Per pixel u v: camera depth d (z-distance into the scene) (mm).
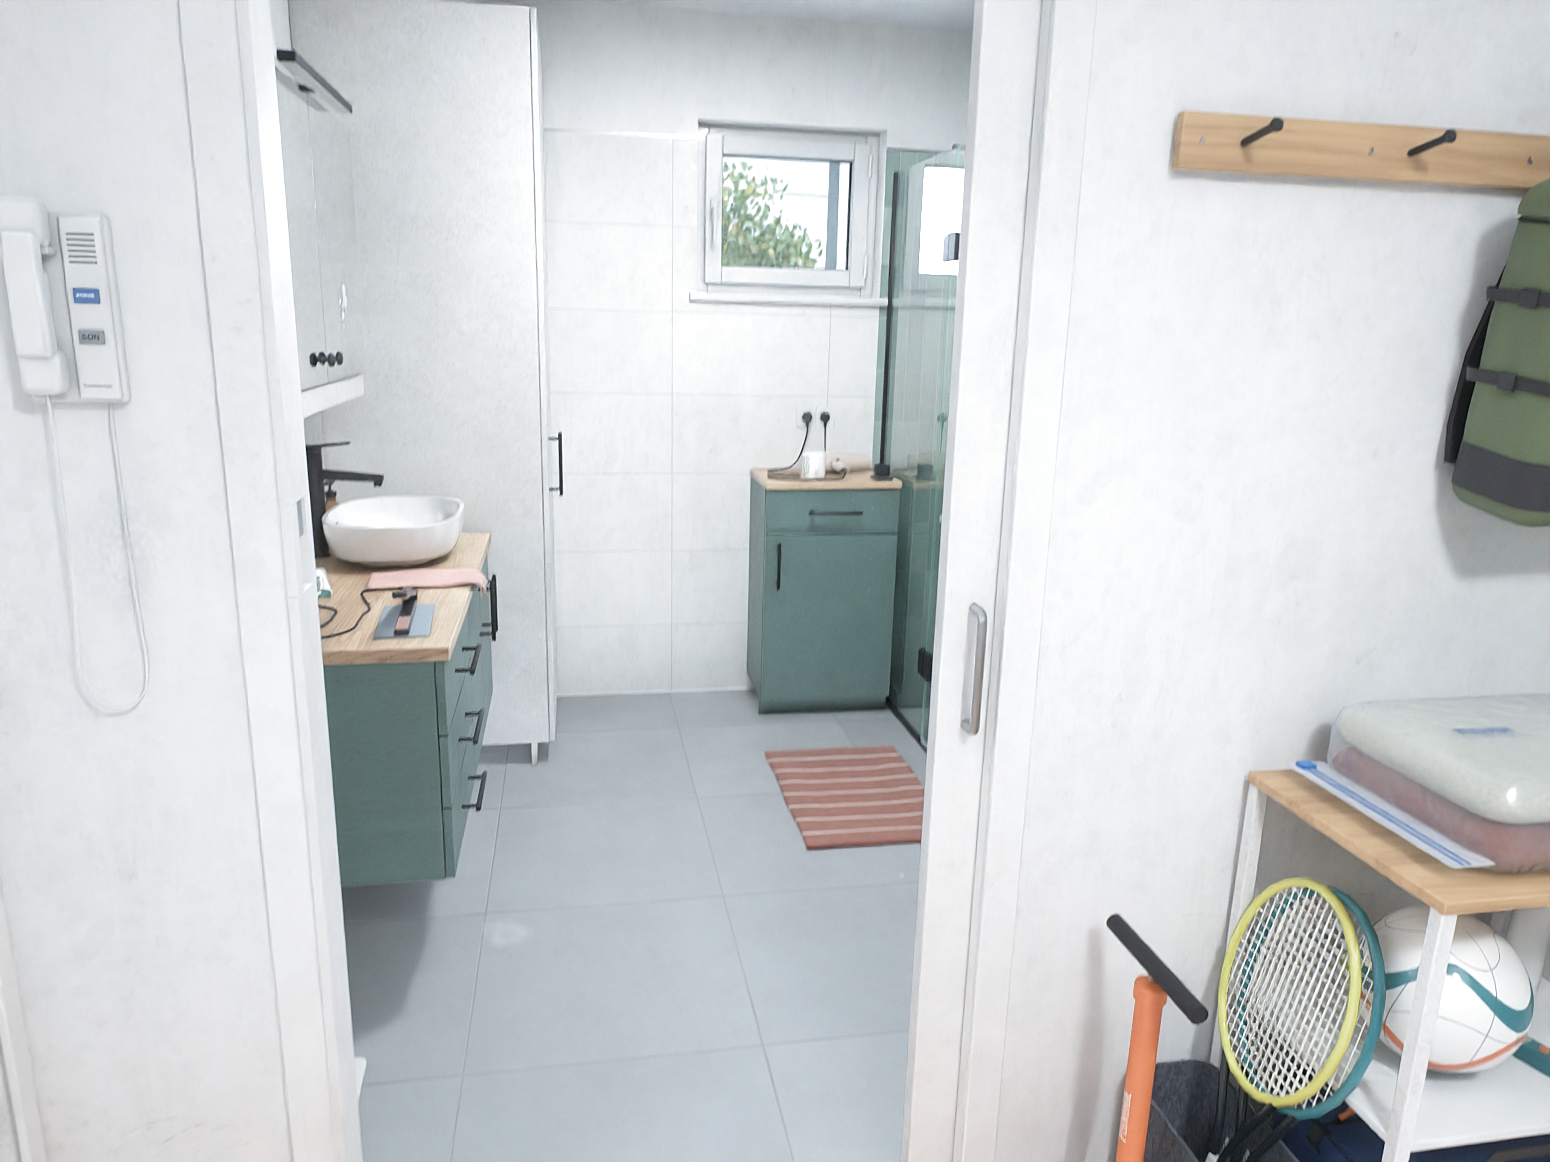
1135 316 1467
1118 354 1476
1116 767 1636
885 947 2587
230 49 1185
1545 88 1497
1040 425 1467
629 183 3828
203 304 1252
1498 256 1546
